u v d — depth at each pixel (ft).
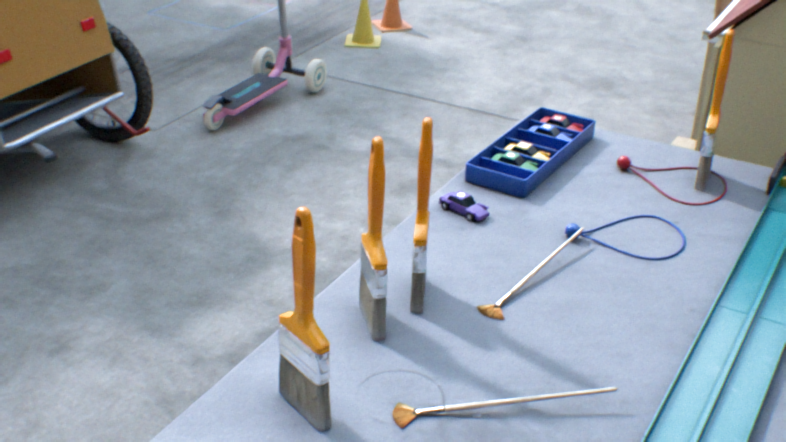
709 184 5.424
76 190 10.397
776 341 4.200
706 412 3.755
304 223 3.378
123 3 15.470
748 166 5.627
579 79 13.480
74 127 11.676
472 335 4.186
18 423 7.375
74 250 9.412
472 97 12.833
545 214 5.081
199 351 8.176
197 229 9.814
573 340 4.180
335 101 12.575
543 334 4.209
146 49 13.851
